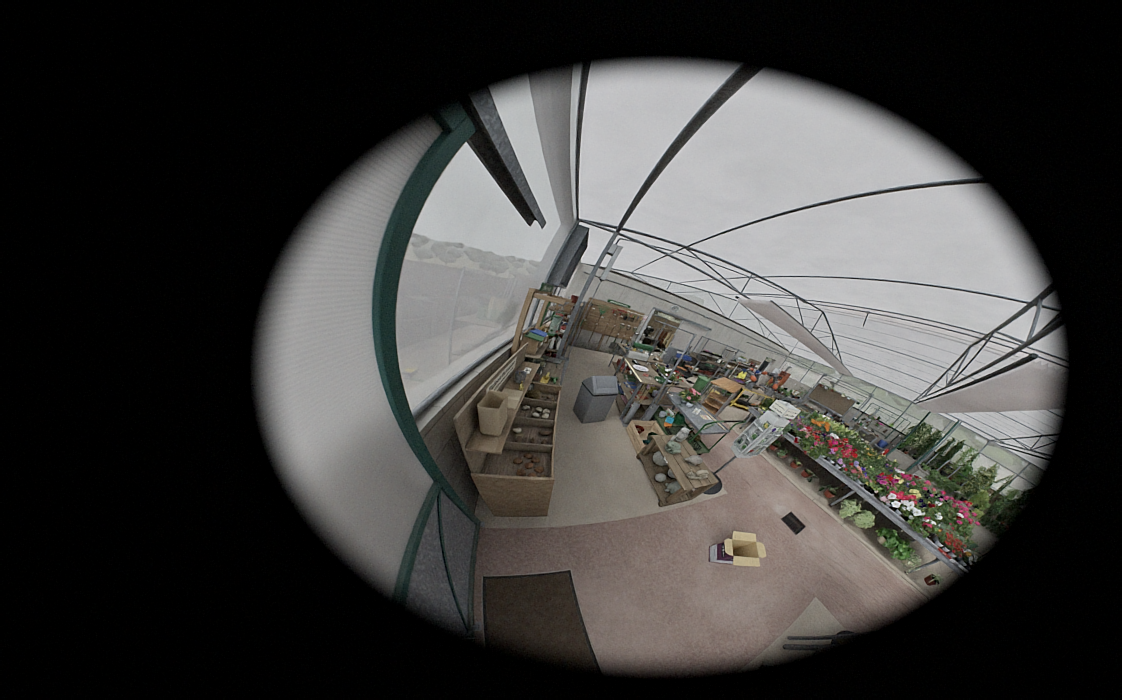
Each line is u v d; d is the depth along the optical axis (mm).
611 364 5085
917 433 3528
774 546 1076
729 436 3251
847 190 460
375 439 184
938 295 916
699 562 870
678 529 1183
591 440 2047
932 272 705
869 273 1289
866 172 290
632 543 955
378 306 156
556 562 640
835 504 1803
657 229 1732
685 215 1308
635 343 3247
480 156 138
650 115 263
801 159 375
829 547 1024
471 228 392
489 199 357
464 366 817
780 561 893
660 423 2685
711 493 1724
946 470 2249
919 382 3247
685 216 1327
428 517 268
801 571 759
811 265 1707
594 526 1022
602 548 851
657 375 3004
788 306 4882
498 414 575
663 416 2898
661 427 2632
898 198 334
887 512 1104
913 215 375
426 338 455
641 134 392
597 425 2374
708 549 1009
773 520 1437
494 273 751
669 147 449
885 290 1459
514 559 556
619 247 1871
